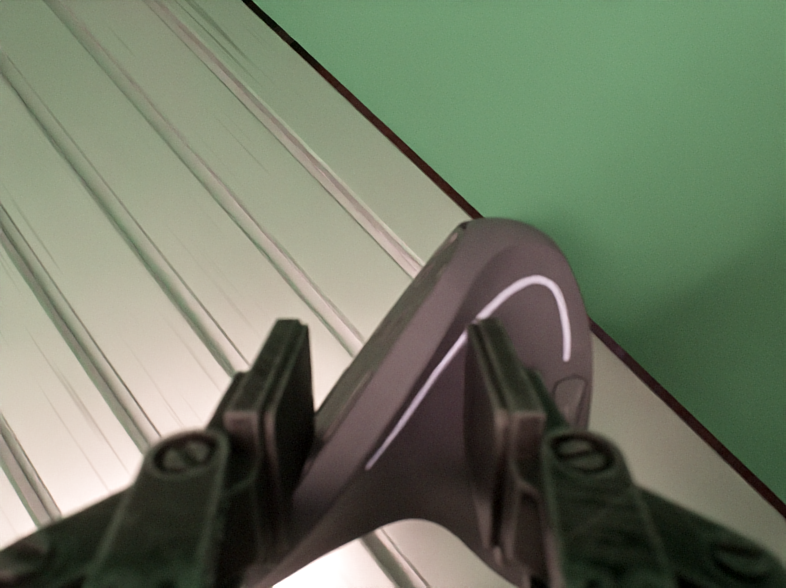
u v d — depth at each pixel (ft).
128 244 0.850
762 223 0.491
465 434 0.381
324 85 1.001
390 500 0.424
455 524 0.449
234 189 0.900
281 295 0.828
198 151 0.927
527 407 0.261
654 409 0.788
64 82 0.972
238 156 0.927
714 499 0.741
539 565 0.250
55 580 0.193
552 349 0.423
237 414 0.255
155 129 0.944
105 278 0.823
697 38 0.430
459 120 0.775
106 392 0.766
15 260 0.831
